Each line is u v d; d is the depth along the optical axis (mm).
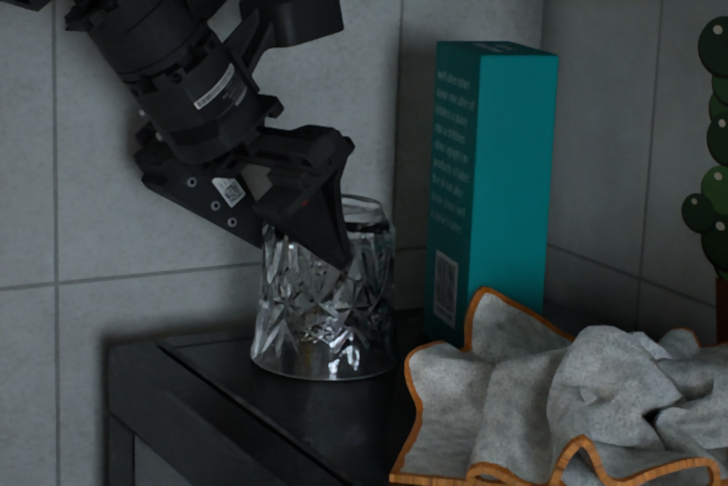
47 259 994
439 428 826
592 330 801
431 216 987
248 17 874
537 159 925
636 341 794
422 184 1122
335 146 819
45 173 981
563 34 1120
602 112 1088
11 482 1016
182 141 849
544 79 914
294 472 775
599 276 1107
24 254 986
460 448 799
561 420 746
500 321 931
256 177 1055
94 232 1006
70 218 996
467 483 755
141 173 1013
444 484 757
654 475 733
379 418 851
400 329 1018
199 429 847
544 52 923
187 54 834
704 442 799
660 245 1046
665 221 1039
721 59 978
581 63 1104
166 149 914
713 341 1007
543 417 790
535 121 918
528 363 810
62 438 1027
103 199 1004
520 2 1128
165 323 1045
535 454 762
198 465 853
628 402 758
